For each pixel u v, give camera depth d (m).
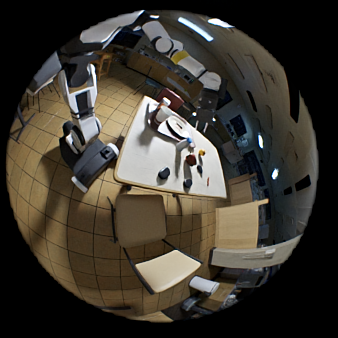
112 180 0.945
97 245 0.553
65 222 0.448
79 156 0.657
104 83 1.325
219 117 4.307
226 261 0.912
